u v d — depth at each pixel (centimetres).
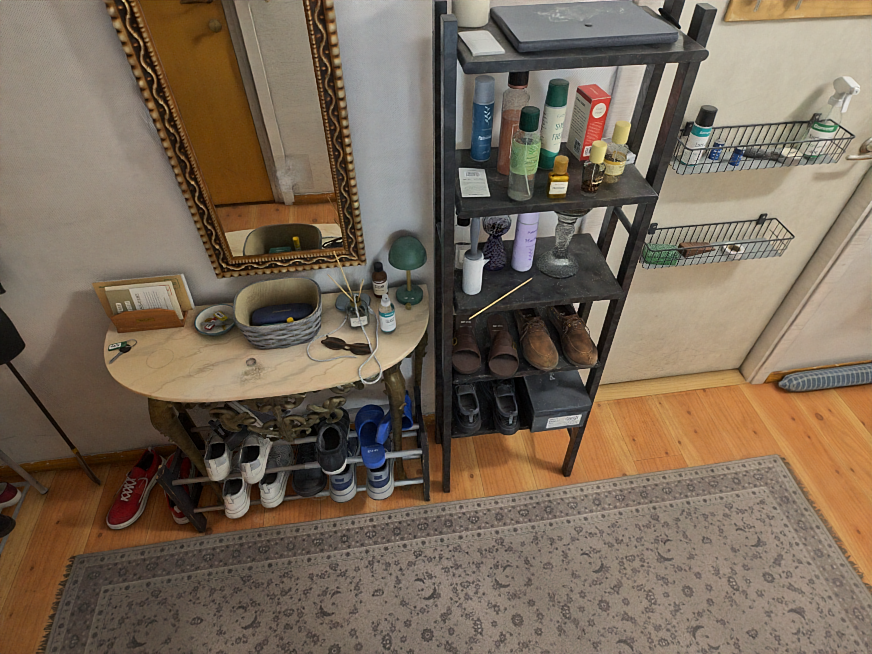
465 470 194.3
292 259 139.9
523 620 159.4
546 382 163.0
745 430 206.4
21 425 175.4
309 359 134.2
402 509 183.5
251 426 142.9
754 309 197.9
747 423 208.6
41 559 172.0
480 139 113.5
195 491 175.3
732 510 183.5
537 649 154.2
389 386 144.8
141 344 137.6
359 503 185.4
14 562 171.3
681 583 166.9
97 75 103.7
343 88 109.5
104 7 95.9
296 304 141.3
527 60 85.0
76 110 107.8
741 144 144.4
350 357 134.7
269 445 165.1
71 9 95.4
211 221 127.8
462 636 156.5
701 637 156.5
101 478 191.8
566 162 101.5
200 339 138.8
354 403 193.3
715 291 187.2
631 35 88.0
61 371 160.2
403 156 125.6
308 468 161.0
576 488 189.0
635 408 213.5
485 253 131.1
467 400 169.3
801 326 196.7
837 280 180.3
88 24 97.4
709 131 132.1
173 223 129.6
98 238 129.5
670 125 102.2
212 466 152.5
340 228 135.5
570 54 86.4
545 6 99.6
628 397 216.9
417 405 179.8
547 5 100.0
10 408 168.7
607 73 118.2
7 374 157.9
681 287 183.0
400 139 122.4
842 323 201.6
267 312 139.1
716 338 207.6
